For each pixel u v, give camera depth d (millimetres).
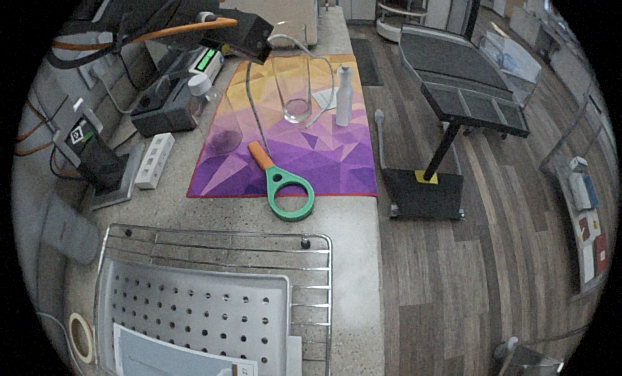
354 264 281
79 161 266
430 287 1071
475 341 885
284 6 430
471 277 1065
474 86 743
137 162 384
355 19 2563
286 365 188
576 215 928
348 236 300
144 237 314
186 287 242
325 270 252
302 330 246
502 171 1378
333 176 344
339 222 310
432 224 1239
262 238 305
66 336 194
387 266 1148
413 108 1707
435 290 1060
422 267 1127
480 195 1301
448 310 998
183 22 123
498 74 808
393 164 1452
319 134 387
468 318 958
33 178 204
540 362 562
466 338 905
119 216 336
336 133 386
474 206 1268
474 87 739
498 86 717
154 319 221
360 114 403
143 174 355
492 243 1141
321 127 395
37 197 220
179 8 110
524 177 1340
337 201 325
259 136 394
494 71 819
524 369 587
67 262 288
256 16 124
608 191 1117
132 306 227
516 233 1147
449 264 1117
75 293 256
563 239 1052
